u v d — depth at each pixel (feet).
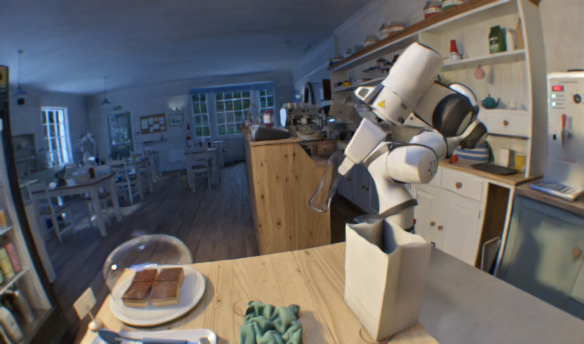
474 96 2.035
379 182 2.514
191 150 16.018
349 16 11.425
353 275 1.432
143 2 7.371
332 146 12.484
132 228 10.571
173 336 1.263
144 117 24.100
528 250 3.265
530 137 3.774
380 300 1.166
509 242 3.679
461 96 1.512
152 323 1.328
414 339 1.181
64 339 3.710
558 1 2.770
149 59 14.936
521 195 3.414
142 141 24.571
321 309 1.544
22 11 4.427
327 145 12.417
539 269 3.000
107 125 23.229
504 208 4.877
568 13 2.660
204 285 1.771
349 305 1.528
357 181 10.963
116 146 23.937
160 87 23.923
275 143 6.095
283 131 6.187
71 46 8.893
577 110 2.528
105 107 22.758
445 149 2.546
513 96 4.654
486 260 4.928
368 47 9.253
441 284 2.148
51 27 6.390
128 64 14.844
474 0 4.159
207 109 26.882
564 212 2.571
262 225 6.495
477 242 4.842
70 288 5.700
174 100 24.567
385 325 1.232
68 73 12.603
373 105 1.621
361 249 1.318
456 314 1.721
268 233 6.574
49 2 4.845
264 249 6.640
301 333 1.265
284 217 6.584
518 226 3.503
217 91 26.603
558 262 2.639
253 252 8.369
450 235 5.741
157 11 8.443
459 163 5.648
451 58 5.611
